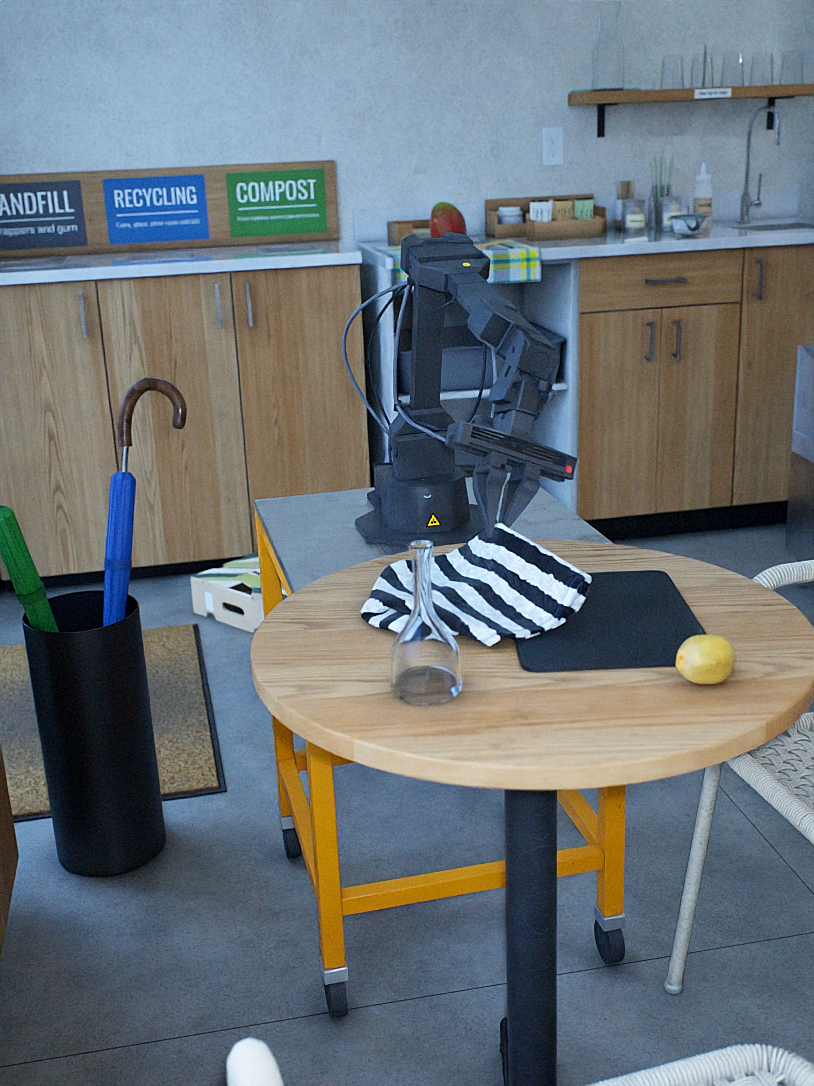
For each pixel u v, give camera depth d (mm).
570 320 3559
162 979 1941
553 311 3707
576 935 2005
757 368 3691
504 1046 1706
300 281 3448
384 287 3430
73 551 3562
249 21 3612
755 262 3585
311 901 2122
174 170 3682
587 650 1253
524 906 1405
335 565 1729
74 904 2140
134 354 3422
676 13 3842
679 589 1415
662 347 3611
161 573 3707
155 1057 1778
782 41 3934
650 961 1936
